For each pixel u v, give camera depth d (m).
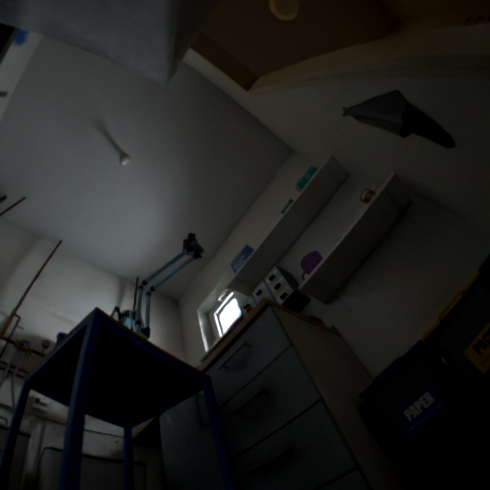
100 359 0.670
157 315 2.352
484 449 0.294
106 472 0.730
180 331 2.384
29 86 1.369
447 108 0.441
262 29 1.631
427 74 0.397
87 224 2.093
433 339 0.515
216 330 2.116
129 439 0.820
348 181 1.500
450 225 0.866
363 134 0.949
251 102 1.666
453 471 0.319
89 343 0.493
